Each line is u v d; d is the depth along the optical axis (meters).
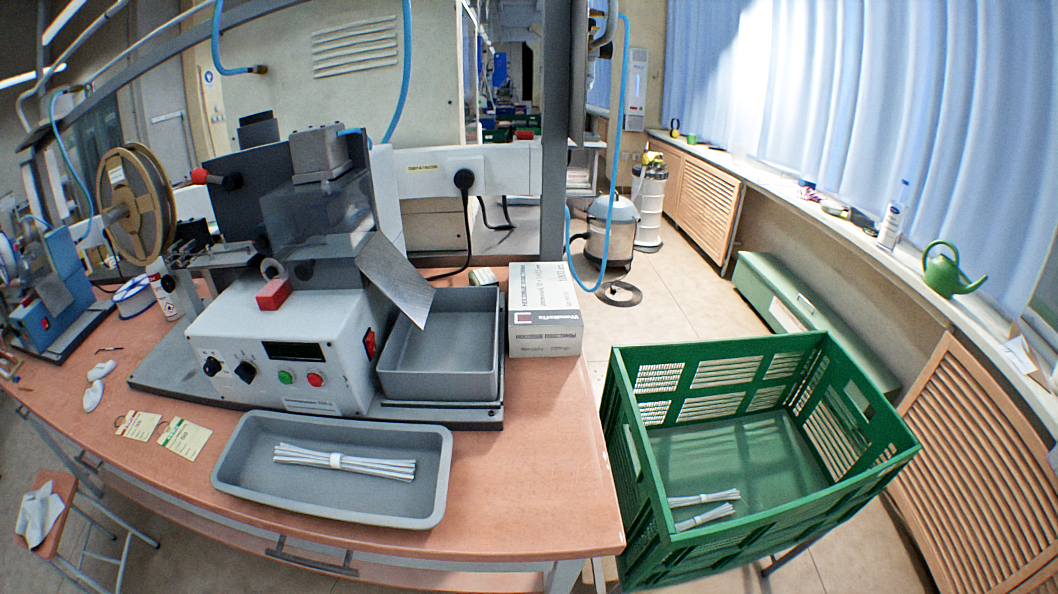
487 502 0.353
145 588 0.503
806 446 0.741
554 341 0.543
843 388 0.644
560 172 0.707
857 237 1.115
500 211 1.123
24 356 0.374
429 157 0.680
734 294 2.192
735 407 0.833
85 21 1.284
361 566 0.672
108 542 0.555
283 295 0.408
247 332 0.354
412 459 0.392
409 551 0.301
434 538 0.313
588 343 1.797
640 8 2.918
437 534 0.318
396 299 0.444
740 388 0.792
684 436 0.824
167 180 0.379
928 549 0.522
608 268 2.471
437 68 0.652
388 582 0.648
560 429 0.441
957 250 0.645
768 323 1.841
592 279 2.340
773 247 2.121
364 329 0.434
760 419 0.843
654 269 2.467
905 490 0.736
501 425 0.431
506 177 0.710
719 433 0.820
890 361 1.139
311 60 0.609
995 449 0.389
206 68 2.933
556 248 0.797
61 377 0.374
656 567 0.450
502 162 0.694
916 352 0.983
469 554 0.302
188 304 0.528
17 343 0.382
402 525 0.288
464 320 0.599
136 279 0.667
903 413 0.831
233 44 0.548
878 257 1.003
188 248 0.423
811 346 0.736
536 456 0.406
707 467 0.739
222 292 0.432
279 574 0.759
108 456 0.285
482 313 0.614
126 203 0.352
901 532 0.701
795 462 0.708
